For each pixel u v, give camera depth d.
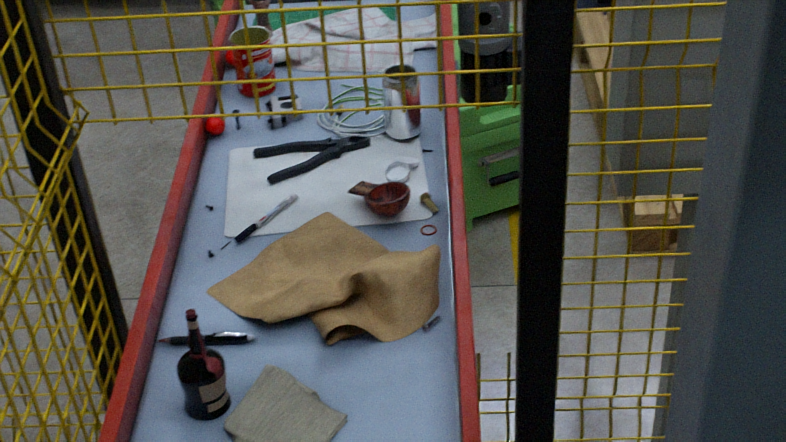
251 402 1.453
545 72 1.390
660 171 1.531
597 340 2.858
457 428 1.428
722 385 0.737
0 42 1.374
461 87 2.503
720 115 0.672
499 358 2.827
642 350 2.820
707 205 0.713
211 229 1.785
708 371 0.731
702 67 1.610
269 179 1.860
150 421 1.465
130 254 3.252
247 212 1.812
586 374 1.784
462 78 2.484
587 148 3.544
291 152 1.943
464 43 2.412
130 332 1.537
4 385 1.233
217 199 1.849
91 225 1.558
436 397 1.469
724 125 0.663
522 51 1.396
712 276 0.707
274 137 1.988
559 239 1.555
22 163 3.667
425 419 1.439
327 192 1.843
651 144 1.693
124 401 1.434
